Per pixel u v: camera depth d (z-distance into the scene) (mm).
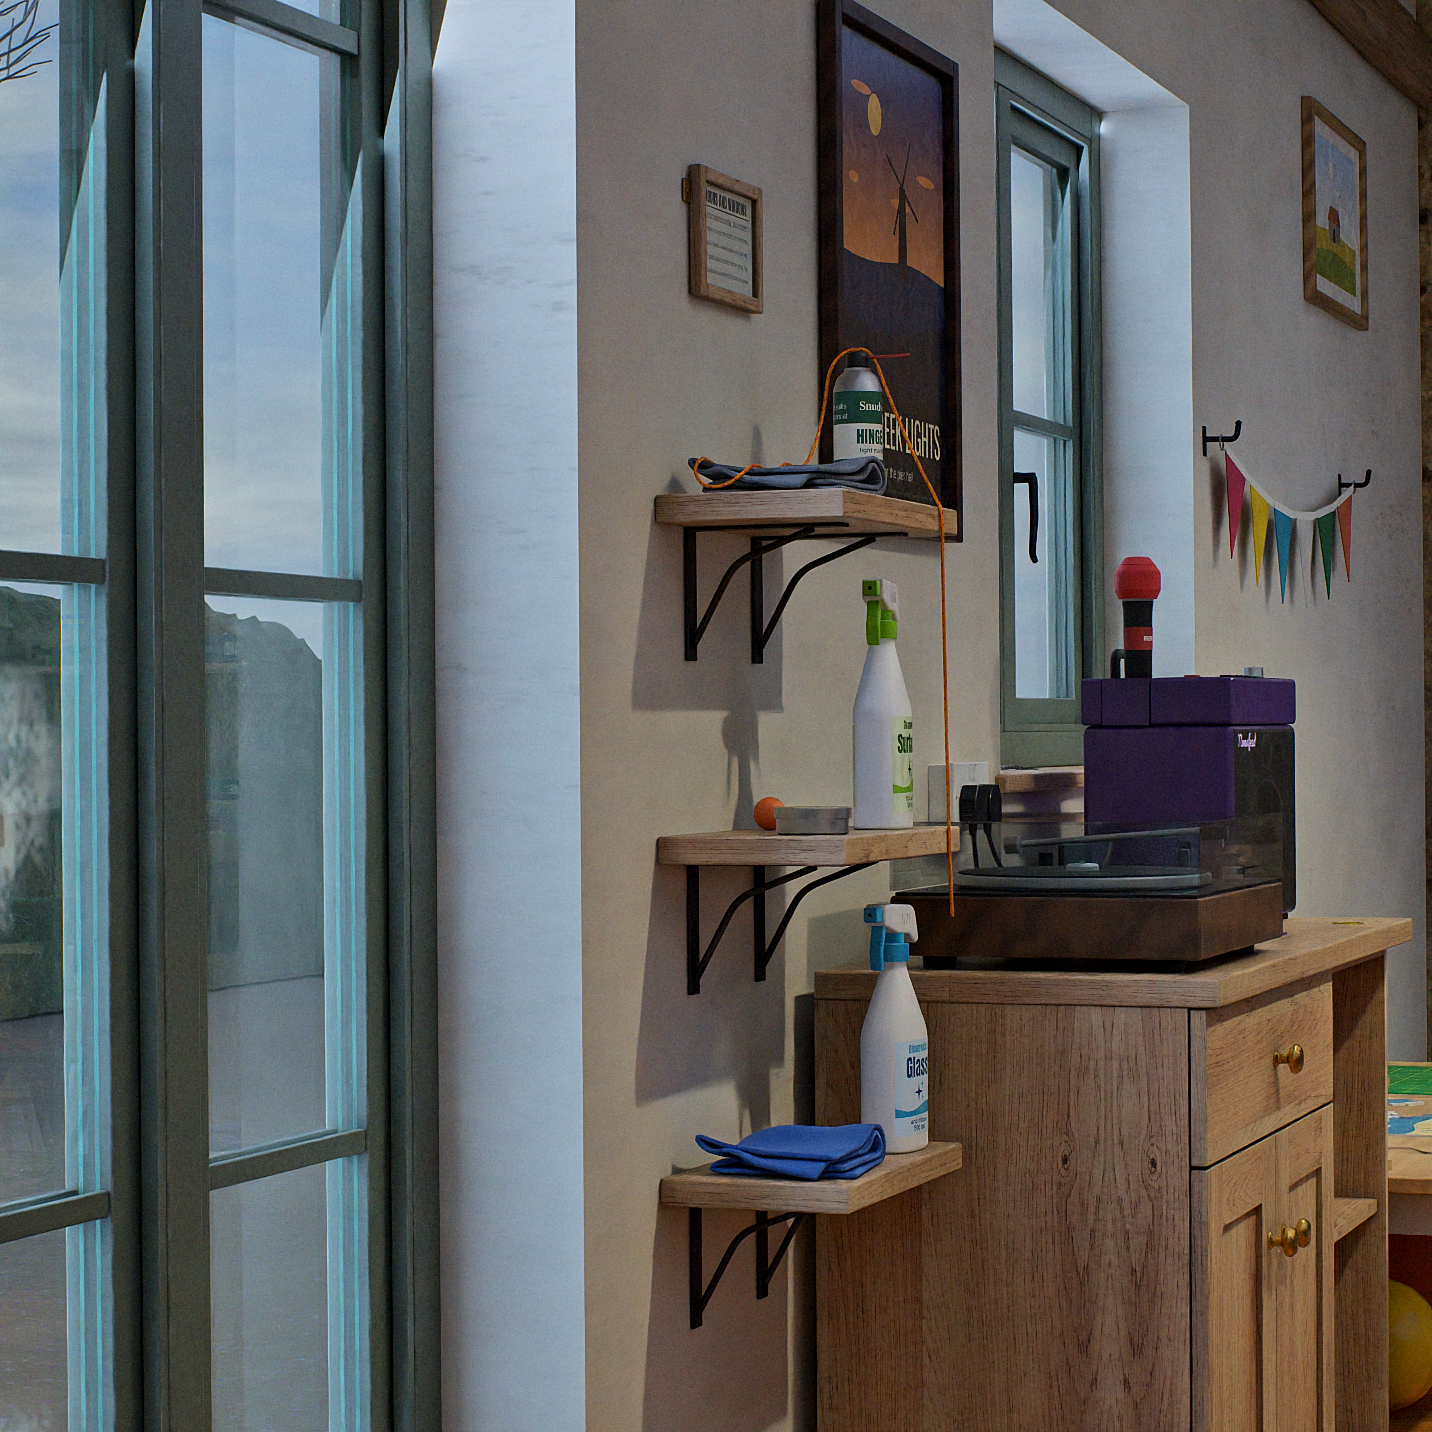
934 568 4195
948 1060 3649
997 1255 3628
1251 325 5895
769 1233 3634
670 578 3389
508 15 3206
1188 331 5480
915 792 4116
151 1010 2754
